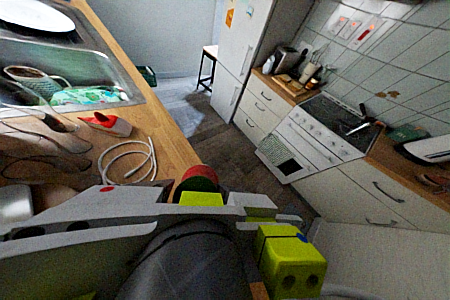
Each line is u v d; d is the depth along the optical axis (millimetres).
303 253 67
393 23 980
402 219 916
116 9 1477
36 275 54
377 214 991
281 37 1207
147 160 447
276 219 107
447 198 785
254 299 341
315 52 1160
